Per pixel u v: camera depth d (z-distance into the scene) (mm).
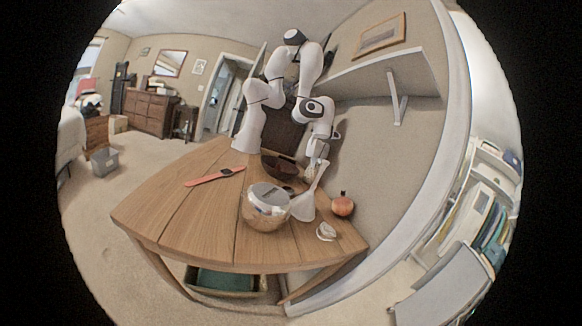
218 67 1774
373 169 344
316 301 319
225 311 322
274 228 205
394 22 200
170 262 395
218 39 1459
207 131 3421
